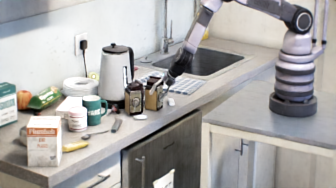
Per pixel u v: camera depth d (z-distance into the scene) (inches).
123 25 146.06
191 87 133.24
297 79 115.36
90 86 126.38
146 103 121.93
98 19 138.89
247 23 164.43
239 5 164.64
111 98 122.35
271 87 130.53
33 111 120.86
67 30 131.71
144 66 146.29
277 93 118.03
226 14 167.07
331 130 111.03
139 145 115.09
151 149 118.11
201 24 109.57
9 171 101.44
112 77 121.71
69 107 119.07
